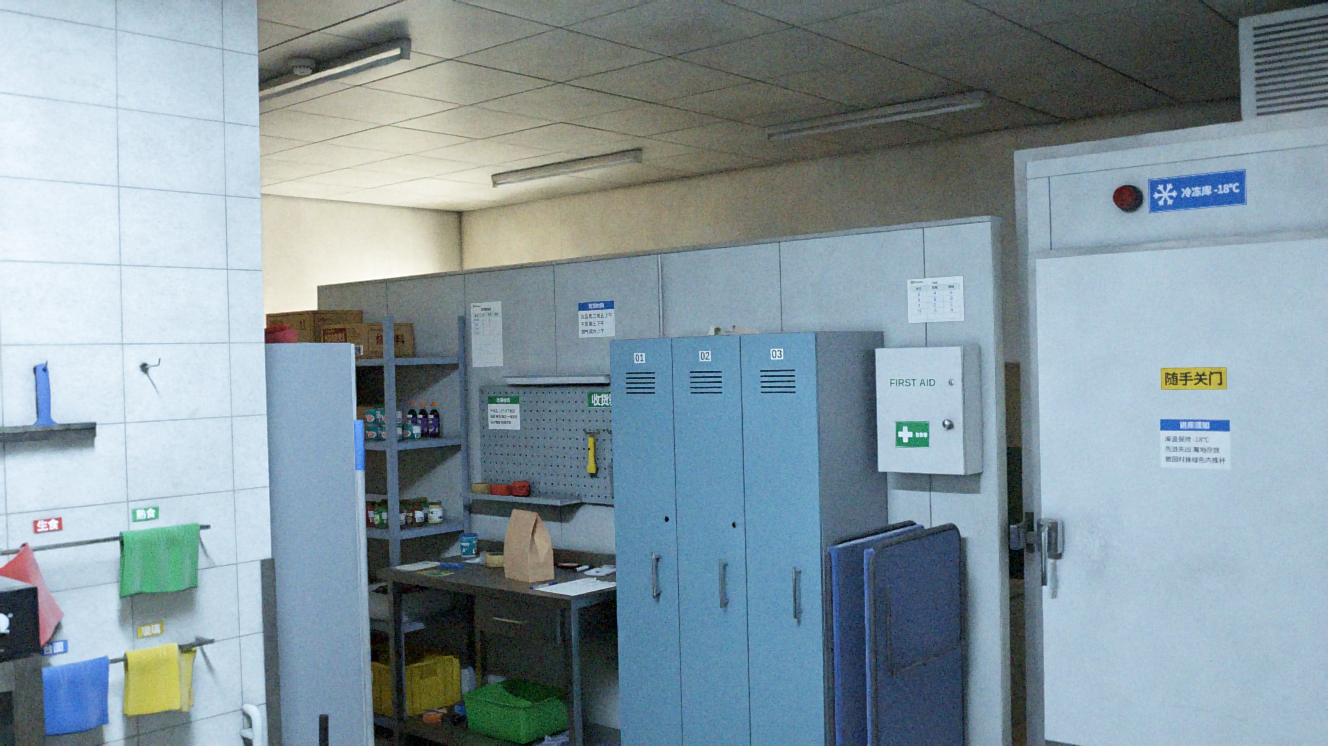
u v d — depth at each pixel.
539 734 4.931
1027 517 4.103
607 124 6.035
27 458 2.843
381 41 4.348
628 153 6.818
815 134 6.453
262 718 3.310
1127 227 3.862
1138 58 4.889
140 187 3.070
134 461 3.047
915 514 4.184
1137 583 3.783
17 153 2.834
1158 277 3.720
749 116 5.929
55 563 2.889
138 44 3.068
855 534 3.787
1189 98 5.705
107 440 2.995
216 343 3.228
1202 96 5.663
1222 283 3.596
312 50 4.437
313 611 3.598
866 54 4.745
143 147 3.077
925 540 3.822
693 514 4.260
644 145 6.661
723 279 4.702
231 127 3.269
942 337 4.102
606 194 8.329
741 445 4.117
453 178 7.643
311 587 3.594
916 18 4.237
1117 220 3.882
